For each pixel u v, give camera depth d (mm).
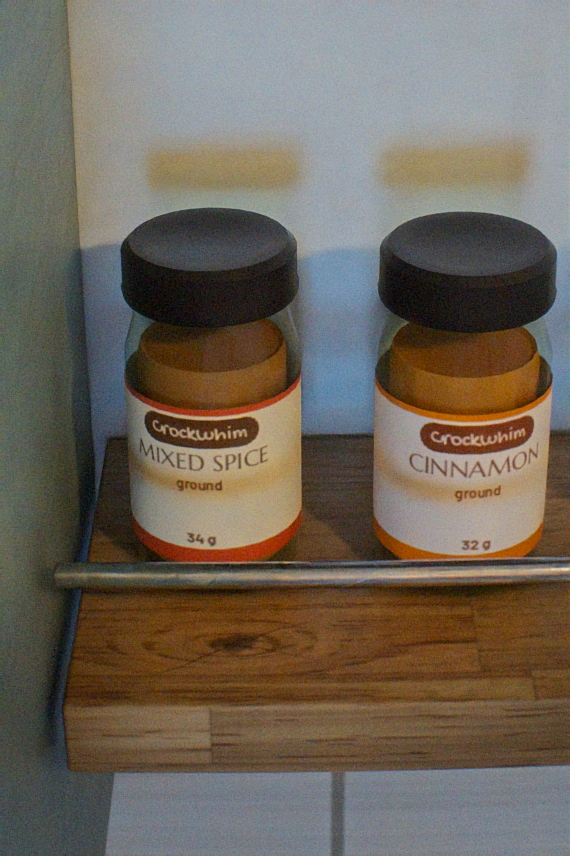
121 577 373
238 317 394
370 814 545
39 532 381
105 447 494
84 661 395
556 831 549
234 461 406
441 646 399
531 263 393
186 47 452
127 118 459
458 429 398
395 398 405
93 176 464
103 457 496
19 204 361
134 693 384
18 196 360
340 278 476
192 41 451
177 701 381
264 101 457
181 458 406
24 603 357
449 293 387
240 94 456
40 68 394
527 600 416
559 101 458
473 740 383
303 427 492
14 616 343
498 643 400
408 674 390
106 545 440
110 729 382
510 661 393
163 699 382
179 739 383
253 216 420
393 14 449
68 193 444
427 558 413
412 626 407
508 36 451
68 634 427
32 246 379
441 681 387
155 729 382
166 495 412
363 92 457
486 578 373
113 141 461
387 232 471
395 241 405
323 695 383
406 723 381
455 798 543
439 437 400
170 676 390
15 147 356
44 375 395
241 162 463
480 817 546
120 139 461
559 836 550
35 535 375
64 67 438
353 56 453
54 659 400
